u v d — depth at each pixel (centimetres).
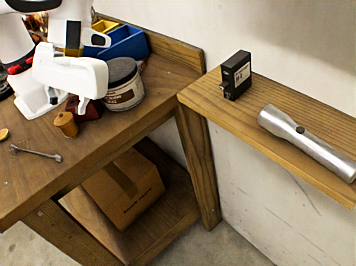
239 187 96.0
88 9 49.8
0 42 63.8
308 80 45.5
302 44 42.1
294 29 41.6
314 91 45.8
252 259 116.6
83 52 79.4
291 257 94.8
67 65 52.4
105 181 109.8
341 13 33.6
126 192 104.5
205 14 56.8
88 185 110.0
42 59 54.8
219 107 49.8
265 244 108.3
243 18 49.1
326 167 35.2
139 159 114.7
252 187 87.7
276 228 90.9
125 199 106.0
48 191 53.9
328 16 35.5
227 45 57.4
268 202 84.7
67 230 66.9
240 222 116.8
